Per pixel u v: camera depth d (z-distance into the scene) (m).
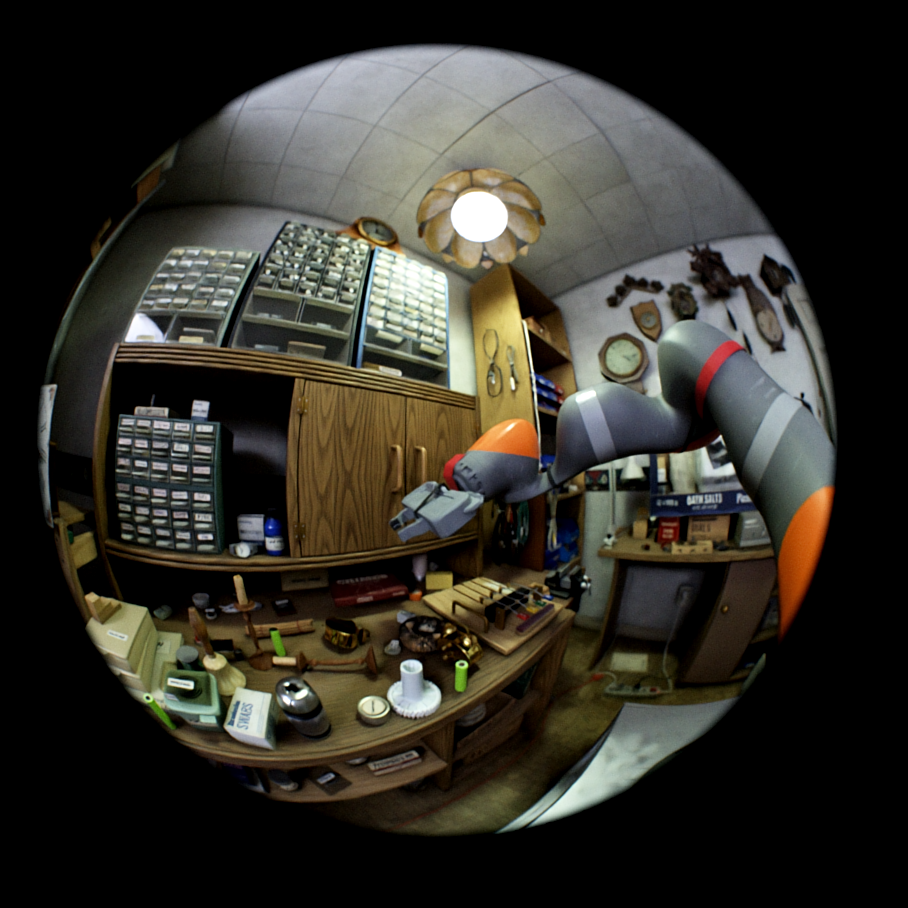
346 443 0.507
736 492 0.383
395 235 0.720
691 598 0.570
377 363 0.694
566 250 0.967
